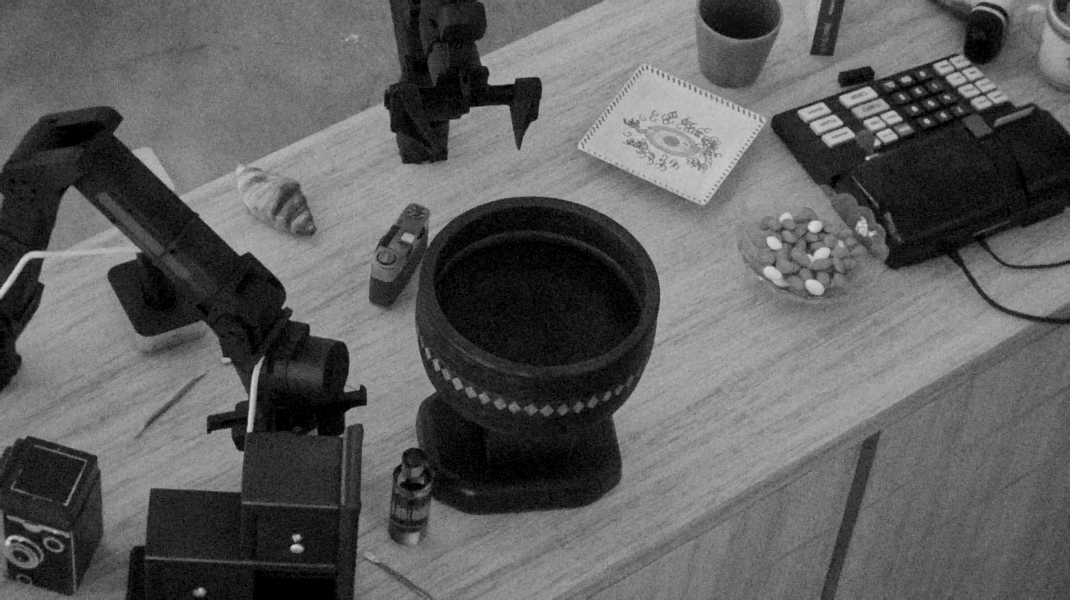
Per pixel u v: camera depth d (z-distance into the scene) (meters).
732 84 3.639
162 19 5.010
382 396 3.284
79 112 2.959
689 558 3.306
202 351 3.305
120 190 2.924
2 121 4.824
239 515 3.017
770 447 3.283
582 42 3.679
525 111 3.208
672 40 3.695
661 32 3.703
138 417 3.236
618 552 3.171
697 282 3.434
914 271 3.474
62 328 3.309
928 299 3.447
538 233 3.145
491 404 3.004
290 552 2.973
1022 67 3.720
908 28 3.748
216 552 2.983
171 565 2.988
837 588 3.632
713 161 3.547
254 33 5.005
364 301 3.373
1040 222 3.545
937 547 3.751
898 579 3.740
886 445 3.438
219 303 2.984
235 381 3.281
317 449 2.960
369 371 3.306
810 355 3.376
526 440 3.151
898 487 3.541
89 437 3.212
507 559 3.153
